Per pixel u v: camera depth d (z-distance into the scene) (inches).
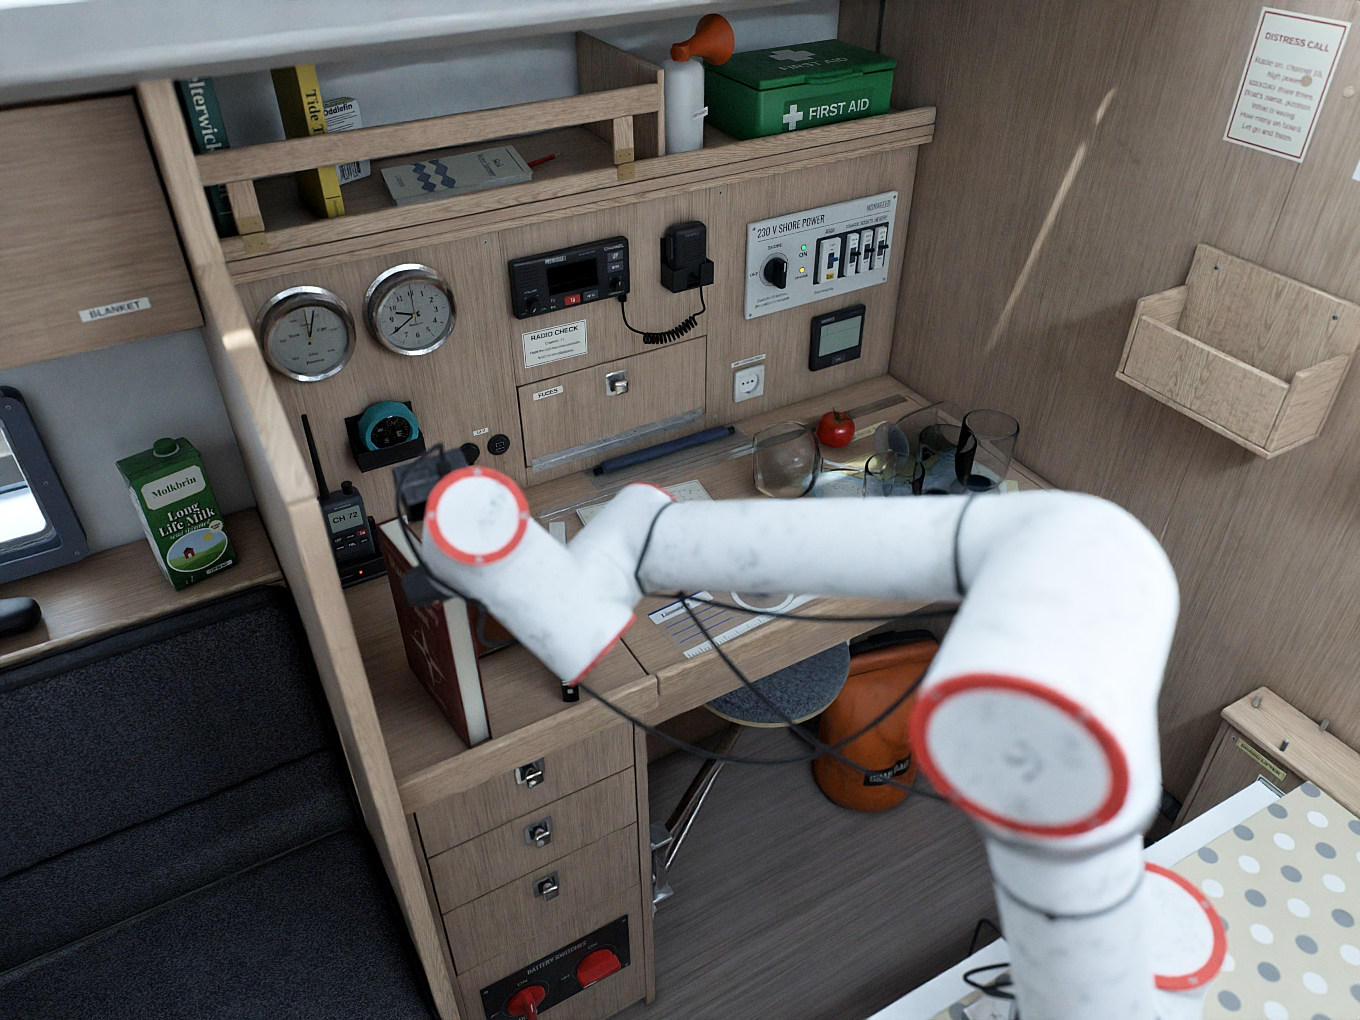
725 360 68.05
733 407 70.73
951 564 27.38
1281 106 45.87
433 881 52.12
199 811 57.88
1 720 49.43
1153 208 53.11
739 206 61.98
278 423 34.65
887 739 79.30
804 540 29.95
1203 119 49.26
